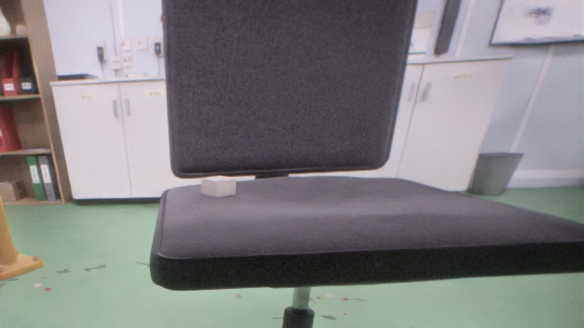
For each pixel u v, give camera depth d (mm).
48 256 1809
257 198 534
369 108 638
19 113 3021
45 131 3070
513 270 339
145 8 2600
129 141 2654
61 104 2581
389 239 340
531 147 2763
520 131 2716
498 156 2539
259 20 586
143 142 2647
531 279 1337
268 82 623
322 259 329
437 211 396
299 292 585
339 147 664
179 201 520
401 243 338
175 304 1269
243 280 336
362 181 599
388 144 675
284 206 498
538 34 2421
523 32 2425
